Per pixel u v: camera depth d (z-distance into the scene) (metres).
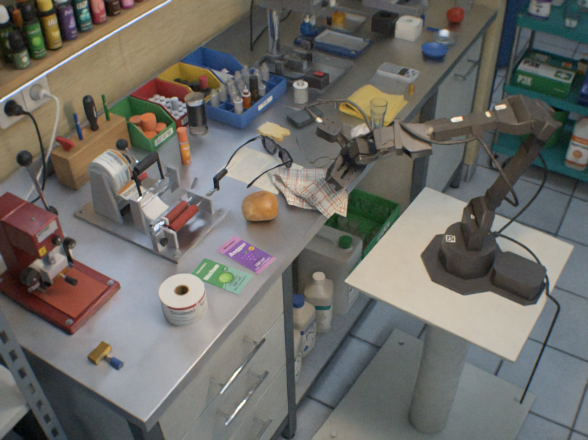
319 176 1.604
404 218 1.705
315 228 1.507
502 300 1.488
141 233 1.469
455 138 2.565
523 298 1.478
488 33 2.468
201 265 1.403
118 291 1.353
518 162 1.362
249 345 1.484
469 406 2.081
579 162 2.769
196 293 1.272
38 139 1.593
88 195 1.591
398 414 2.069
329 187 1.523
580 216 2.773
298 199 1.543
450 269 1.534
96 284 1.335
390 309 2.414
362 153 1.356
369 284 1.536
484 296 1.499
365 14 2.323
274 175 1.603
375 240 2.281
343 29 2.200
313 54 1.985
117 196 1.515
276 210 1.477
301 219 1.507
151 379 1.189
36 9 1.293
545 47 3.961
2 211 1.242
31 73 1.260
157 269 1.398
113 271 1.396
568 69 2.703
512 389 2.122
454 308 1.475
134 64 1.807
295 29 2.245
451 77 2.212
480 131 1.291
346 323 2.165
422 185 2.352
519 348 1.385
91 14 1.380
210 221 1.494
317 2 1.822
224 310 1.310
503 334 1.415
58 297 1.310
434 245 1.615
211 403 1.411
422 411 1.945
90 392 1.182
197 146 1.732
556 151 2.908
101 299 1.311
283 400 1.826
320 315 2.074
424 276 1.551
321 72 1.897
